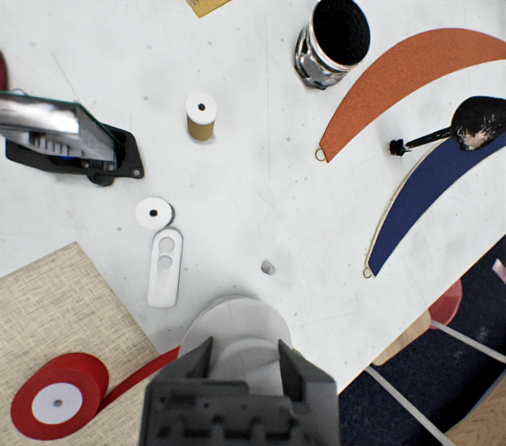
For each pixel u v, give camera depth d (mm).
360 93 323
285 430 105
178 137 259
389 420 1415
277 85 291
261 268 292
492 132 224
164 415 105
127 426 254
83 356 234
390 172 351
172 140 257
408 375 1447
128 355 251
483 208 419
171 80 254
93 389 221
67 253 231
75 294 234
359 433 1349
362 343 349
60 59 224
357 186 334
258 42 282
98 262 241
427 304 387
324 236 321
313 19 241
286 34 292
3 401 221
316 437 119
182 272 266
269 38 286
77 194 233
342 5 251
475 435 554
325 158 312
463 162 390
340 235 329
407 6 348
